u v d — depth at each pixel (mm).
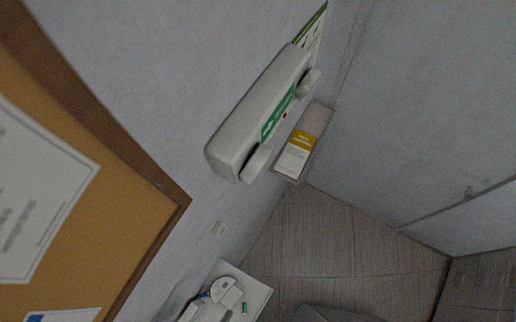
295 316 1553
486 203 989
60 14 113
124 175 232
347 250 1845
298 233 1919
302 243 1883
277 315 1637
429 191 1239
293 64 464
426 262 1758
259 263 1818
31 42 94
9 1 73
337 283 1733
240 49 346
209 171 457
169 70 237
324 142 1445
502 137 701
